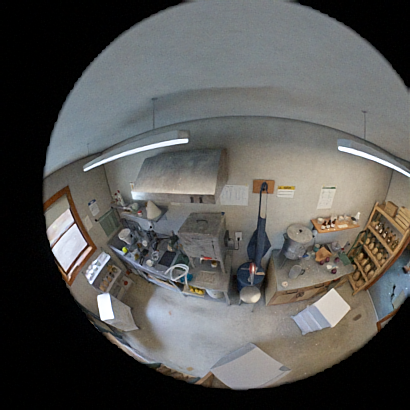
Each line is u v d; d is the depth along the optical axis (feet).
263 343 2.327
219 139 3.270
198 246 3.289
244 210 4.149
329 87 0.721
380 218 3.706
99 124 0.829
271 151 3.315
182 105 1.607
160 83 0.714
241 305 4.454
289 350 1.658
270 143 3.225
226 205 4.116
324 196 3.737
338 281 3.484
